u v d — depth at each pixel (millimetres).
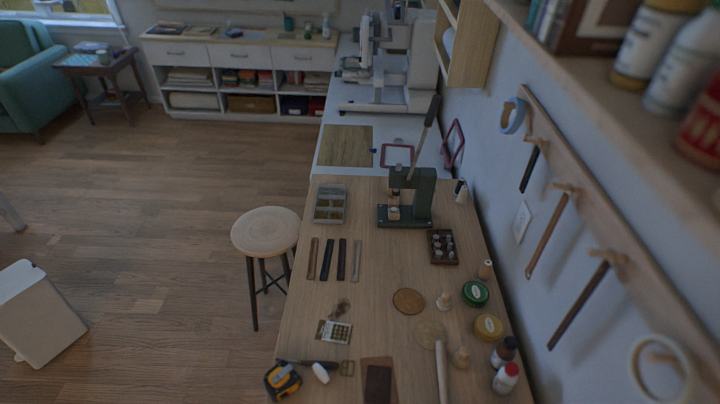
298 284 1145
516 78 1168
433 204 1449
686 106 440
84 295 2151
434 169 1247
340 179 1549
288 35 3277
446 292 1072
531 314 1010
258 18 3417
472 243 1299
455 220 1385
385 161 1909
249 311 2108
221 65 3284
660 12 455
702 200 338
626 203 663
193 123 3652
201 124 3642
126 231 2539
